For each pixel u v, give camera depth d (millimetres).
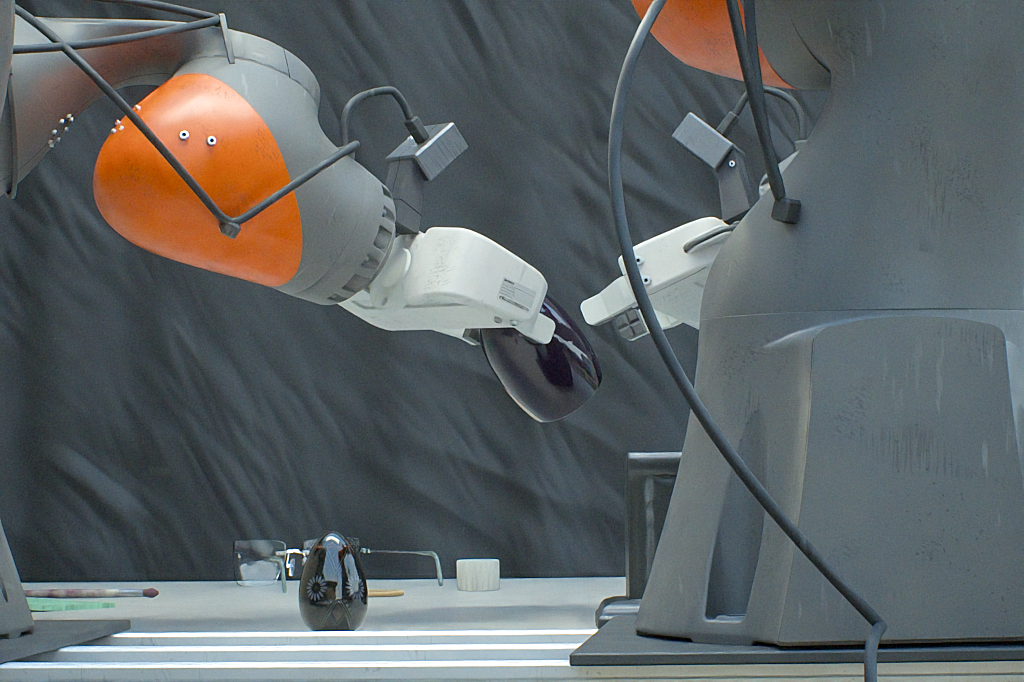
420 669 1300
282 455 2627
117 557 2647
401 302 1939
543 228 2608
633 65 1249
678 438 2588
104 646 1447
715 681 1288
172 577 2637
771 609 1287
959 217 1323
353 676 1303
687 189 2604
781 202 1332
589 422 2601
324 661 1323
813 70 1388
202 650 1424
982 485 1264
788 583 1261
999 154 1329
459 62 2634
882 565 1262
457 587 2377
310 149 1856
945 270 1322
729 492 1338
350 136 2635
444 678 1299
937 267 1321
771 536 1304
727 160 1991
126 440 2654
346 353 2630
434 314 1968
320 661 1323
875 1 1321
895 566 1262
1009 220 1341
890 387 1266
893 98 1318
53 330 2657
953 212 1322
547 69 2618
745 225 1375
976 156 1322
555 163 2614
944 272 1322
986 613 1261
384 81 2627
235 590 2442
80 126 2670
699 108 2608
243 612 2100
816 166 1340
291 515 2623
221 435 2629
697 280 1926
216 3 2653
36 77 1822
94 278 2661
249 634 1534
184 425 2638
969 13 1312
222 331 2634
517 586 2438
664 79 2607
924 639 1266
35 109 1827
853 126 1328
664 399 2588
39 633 1466
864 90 1327
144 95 2659
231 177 1814
